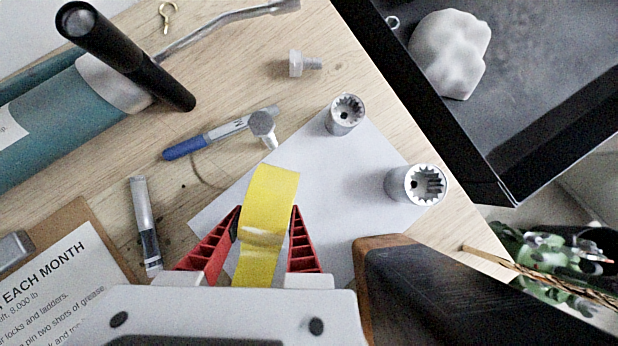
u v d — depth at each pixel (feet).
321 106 0.787
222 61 0.794
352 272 0.737
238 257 0.732
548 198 3.791
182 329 0.268
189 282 0.371
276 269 0.732
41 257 0.705
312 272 0.393
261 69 0.795
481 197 0.899
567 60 1.066
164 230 0.735
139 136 0.761
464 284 0.389
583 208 3.791
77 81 0.585
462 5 1.078
